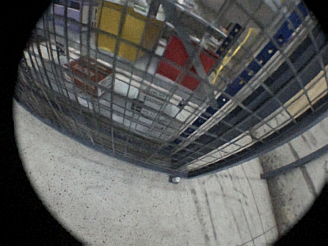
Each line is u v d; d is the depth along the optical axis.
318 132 0.580
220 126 0.307
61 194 0.237
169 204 0.427
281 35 0.176
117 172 0.422
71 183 0.286
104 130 0.422
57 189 0.238
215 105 0.322
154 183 0.470
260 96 0.215
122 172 0.434
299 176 0.595
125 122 0.476
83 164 0.362
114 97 0.532
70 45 0.216
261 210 0.590
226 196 0.582
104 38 0.222
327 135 0.492
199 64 0.240
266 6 0.136
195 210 0.451
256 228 0.461
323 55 0.107
